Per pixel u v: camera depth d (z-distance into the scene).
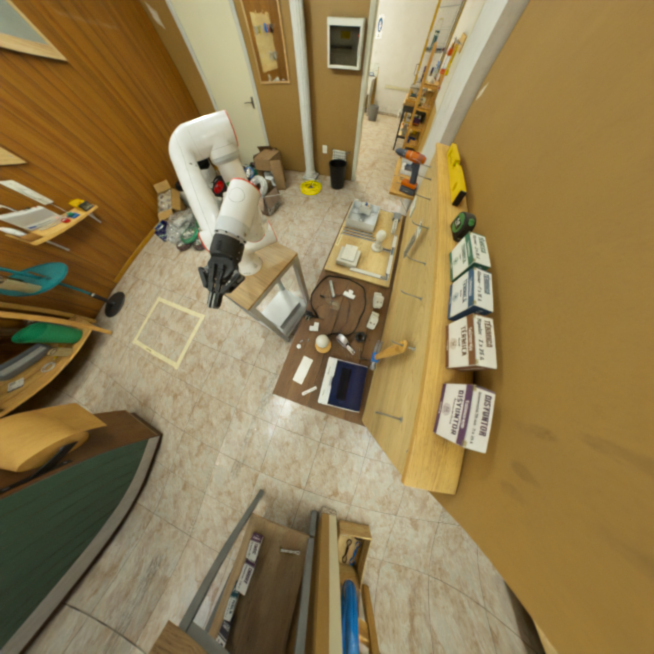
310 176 2.582
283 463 1.298
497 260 0.327
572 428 0.132
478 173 0.458
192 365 1.566
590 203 0.163
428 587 0.948
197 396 1.465
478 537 0.171
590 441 0.121
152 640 0.887
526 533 0.137
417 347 0.408
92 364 1.503
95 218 1.463
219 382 1.519
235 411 1.434
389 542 1.063
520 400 0.202
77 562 0.883
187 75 1.675
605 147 0.169
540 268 0.220
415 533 1.084
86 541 0.874
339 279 0.935
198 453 1.287
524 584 0.134
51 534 0.750
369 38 1.170
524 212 0.265
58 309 1.391
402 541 1.062
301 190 2.501
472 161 0.507
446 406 0.269
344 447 1.354
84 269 1.499
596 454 0.117
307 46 1.292
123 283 1.907
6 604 0.757
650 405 0.106
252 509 0.973
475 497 0.201
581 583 0.116
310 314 0.827
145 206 1.951
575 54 0.245
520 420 0.190
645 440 0.105
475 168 0.480
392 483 1.248
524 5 0.433
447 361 0.313
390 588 0.944
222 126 0.414
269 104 1.844
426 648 0.877
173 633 0.449
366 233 1.034
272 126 2.125
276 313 1.509
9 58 1.113
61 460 0.719
